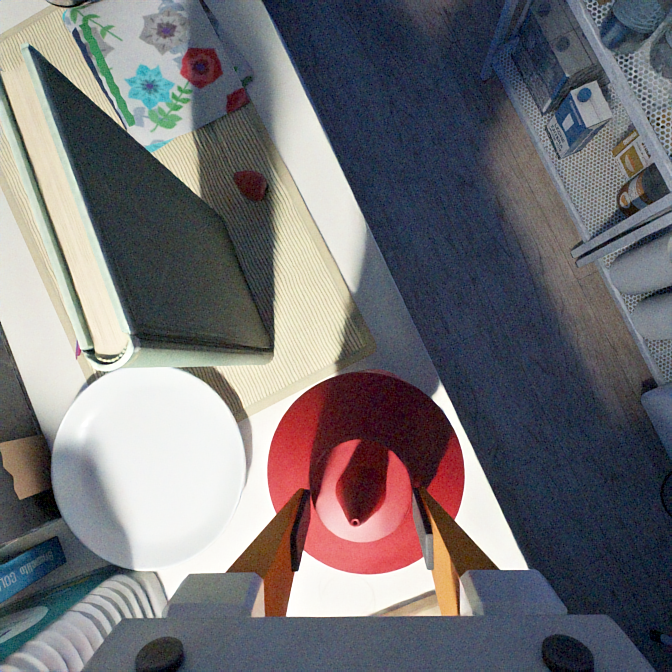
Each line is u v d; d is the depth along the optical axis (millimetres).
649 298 1080
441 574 110
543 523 1221
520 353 1252
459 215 1289
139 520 363
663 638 1136
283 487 172
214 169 381
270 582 96
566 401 1233
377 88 1334
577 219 1142
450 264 1284
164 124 376
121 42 382
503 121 1293
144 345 168
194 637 64
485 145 1294
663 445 1086
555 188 1268
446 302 1279
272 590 98
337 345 363
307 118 379
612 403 1222
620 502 1206
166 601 367
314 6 1367
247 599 78
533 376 1245
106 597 319
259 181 355
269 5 1381
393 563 170
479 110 1301
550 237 1262
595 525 1208
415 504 144
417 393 175
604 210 1137
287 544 118
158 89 379
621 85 809
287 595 116
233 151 381
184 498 360
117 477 366
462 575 83
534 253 1264
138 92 374
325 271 367
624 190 1097
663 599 1182
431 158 1306
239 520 365
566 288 1250
